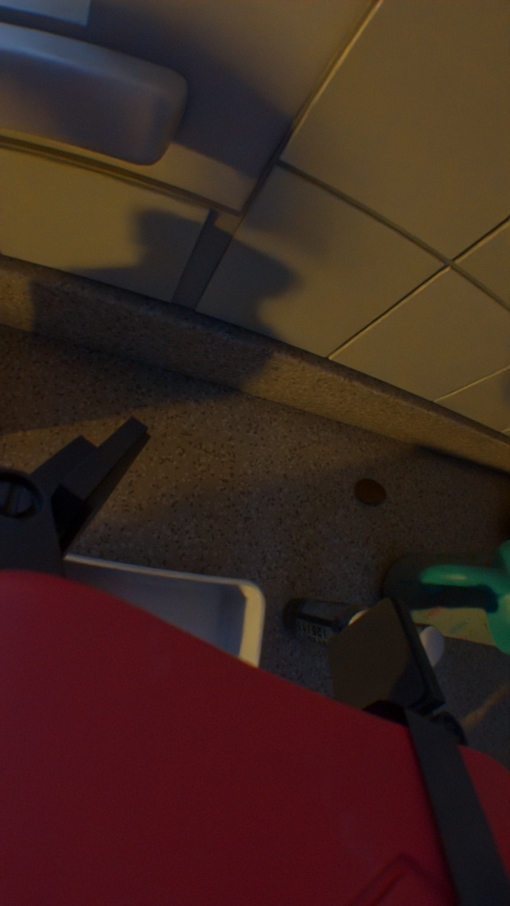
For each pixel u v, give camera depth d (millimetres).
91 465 64
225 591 213
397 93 83
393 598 106
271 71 88
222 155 119
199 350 223
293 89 93
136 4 69
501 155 93
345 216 131
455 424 277
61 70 70
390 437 322
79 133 86
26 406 206
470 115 84
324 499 272
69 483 56
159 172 127
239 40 80
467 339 189
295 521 257
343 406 272
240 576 228
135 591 196
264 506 251
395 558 283
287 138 106
